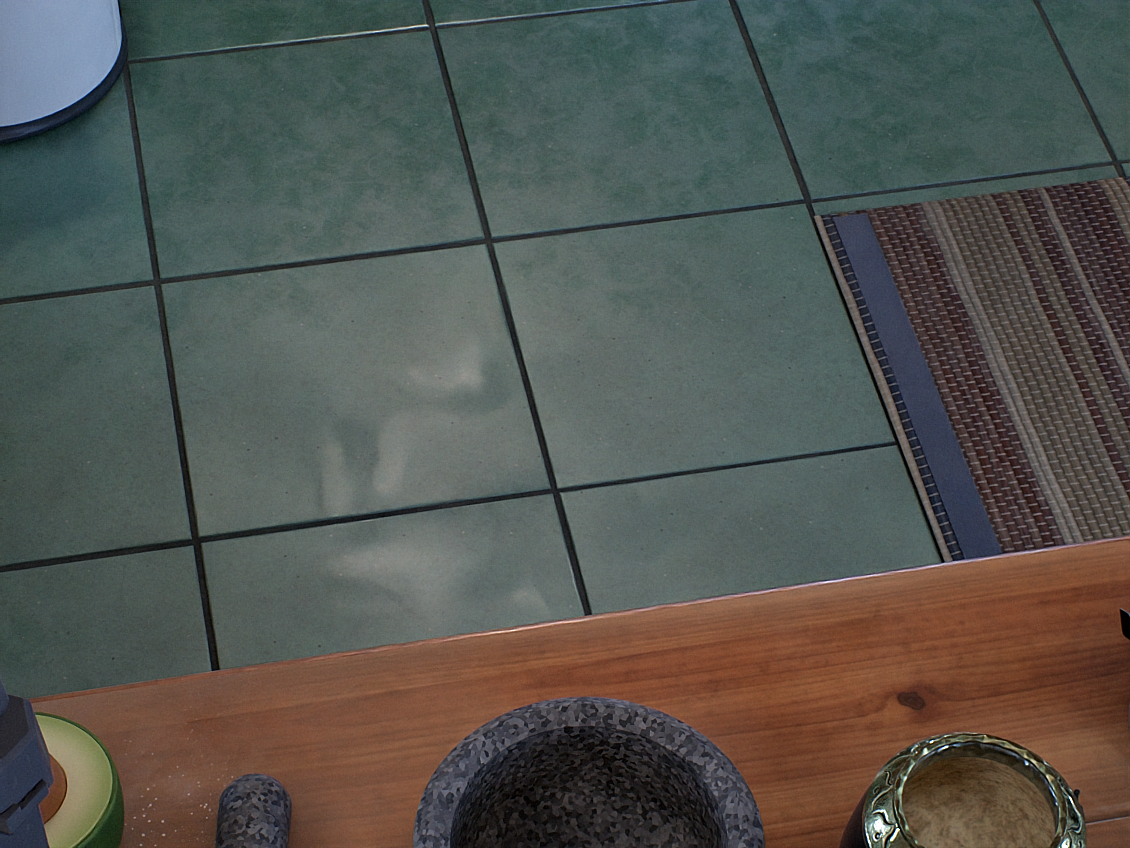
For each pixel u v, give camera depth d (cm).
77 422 234.2
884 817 90.7
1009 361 241.5
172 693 106.5
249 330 242.0
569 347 241.9
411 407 236.5
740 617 109.8
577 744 96.9
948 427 236.0
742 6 274.1
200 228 250.5
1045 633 109.7
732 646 108.8
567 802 98.8
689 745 95.3
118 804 97.7
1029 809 95.5
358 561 224.9
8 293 244.2
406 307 244.5
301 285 246.0
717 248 250.8
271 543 225.9
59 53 253.4
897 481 232.5
